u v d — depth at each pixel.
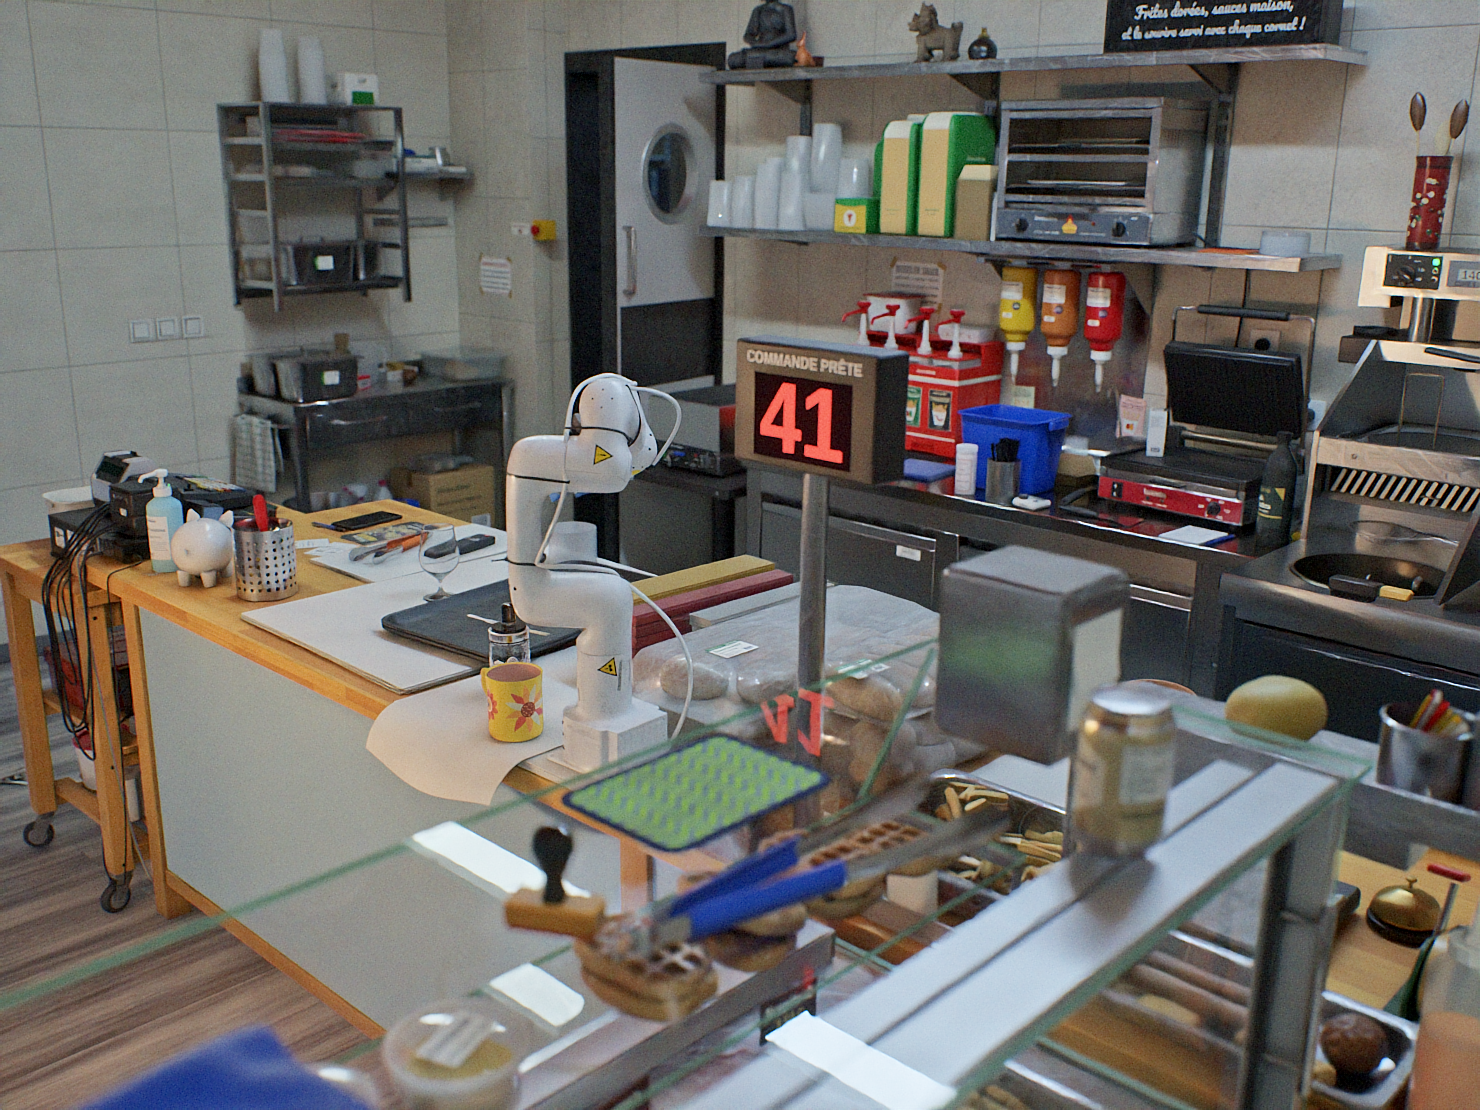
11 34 4.683
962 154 4.251
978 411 4.093
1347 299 3.775
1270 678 1.384
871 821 1.036
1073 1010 0.867
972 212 4.202
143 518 3.142
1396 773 1.265
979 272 4.549
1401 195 3.633
